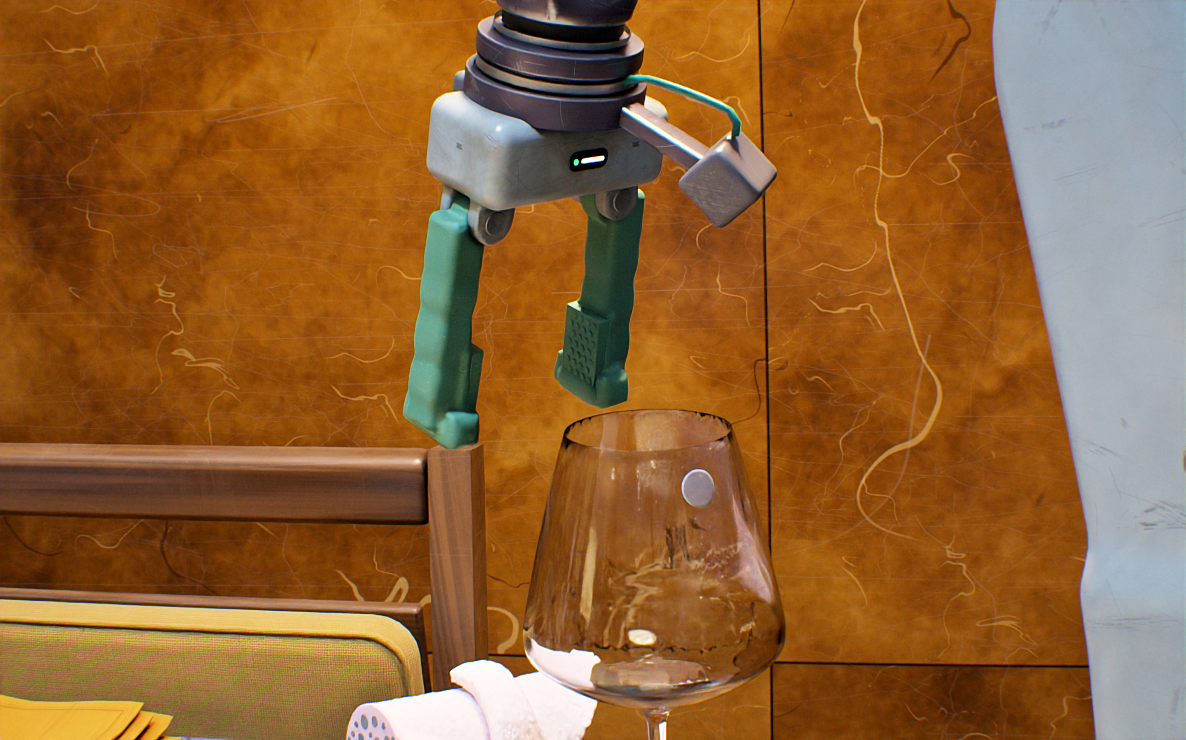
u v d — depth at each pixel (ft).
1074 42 1.350
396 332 4.606
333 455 3.431
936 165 4.274
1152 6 1.275
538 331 4.538
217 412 4.744
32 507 3.568
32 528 4.923
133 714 2.980
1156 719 1.358
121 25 4.560
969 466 4.416
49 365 4.804
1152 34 1.280
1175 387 1.310
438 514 3.388
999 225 4.277
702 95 2.081
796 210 4.357
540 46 2.111
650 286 4.462
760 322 4.433
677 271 4.442
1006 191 4.257
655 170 2.270
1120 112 1.319
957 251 4.309
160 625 3.344
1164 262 1.303
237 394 4.722
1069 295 1.395
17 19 4.608
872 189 4.313
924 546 4.480
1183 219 1.281
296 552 4.790
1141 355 1.336
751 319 4.435
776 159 4.339
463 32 4.408
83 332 4.765
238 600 3.430
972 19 4.184
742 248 4.401
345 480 3.419
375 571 4.760
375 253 4.570
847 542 4.514
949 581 4.488
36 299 4.769
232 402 4.729
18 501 3.569
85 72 4.606
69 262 4.728
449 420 2.260
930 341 4.367
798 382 4.448
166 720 3.024
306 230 4.590
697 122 4.354
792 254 4.382
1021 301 4.307
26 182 4.702
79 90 4.619
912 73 4.237
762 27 4.277
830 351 4.417
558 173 2.160
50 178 4.687
